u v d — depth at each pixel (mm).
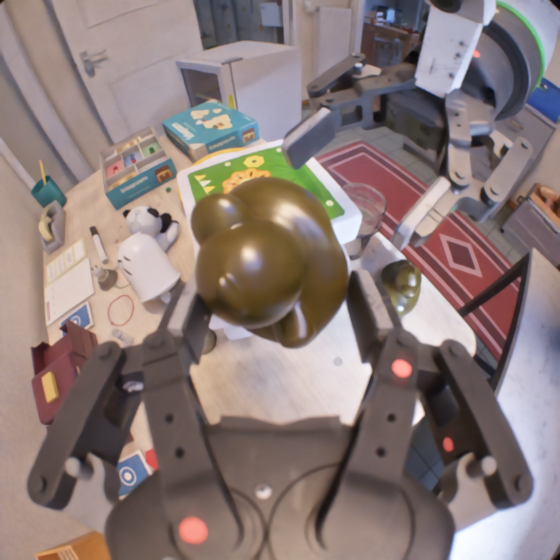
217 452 50
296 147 129
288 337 117
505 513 186
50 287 441
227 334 351
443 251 1294
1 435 174
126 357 75
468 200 98
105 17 680
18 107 894
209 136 560
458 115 95
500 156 95
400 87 110
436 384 72
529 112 754
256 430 55
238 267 77
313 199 118
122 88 1089
